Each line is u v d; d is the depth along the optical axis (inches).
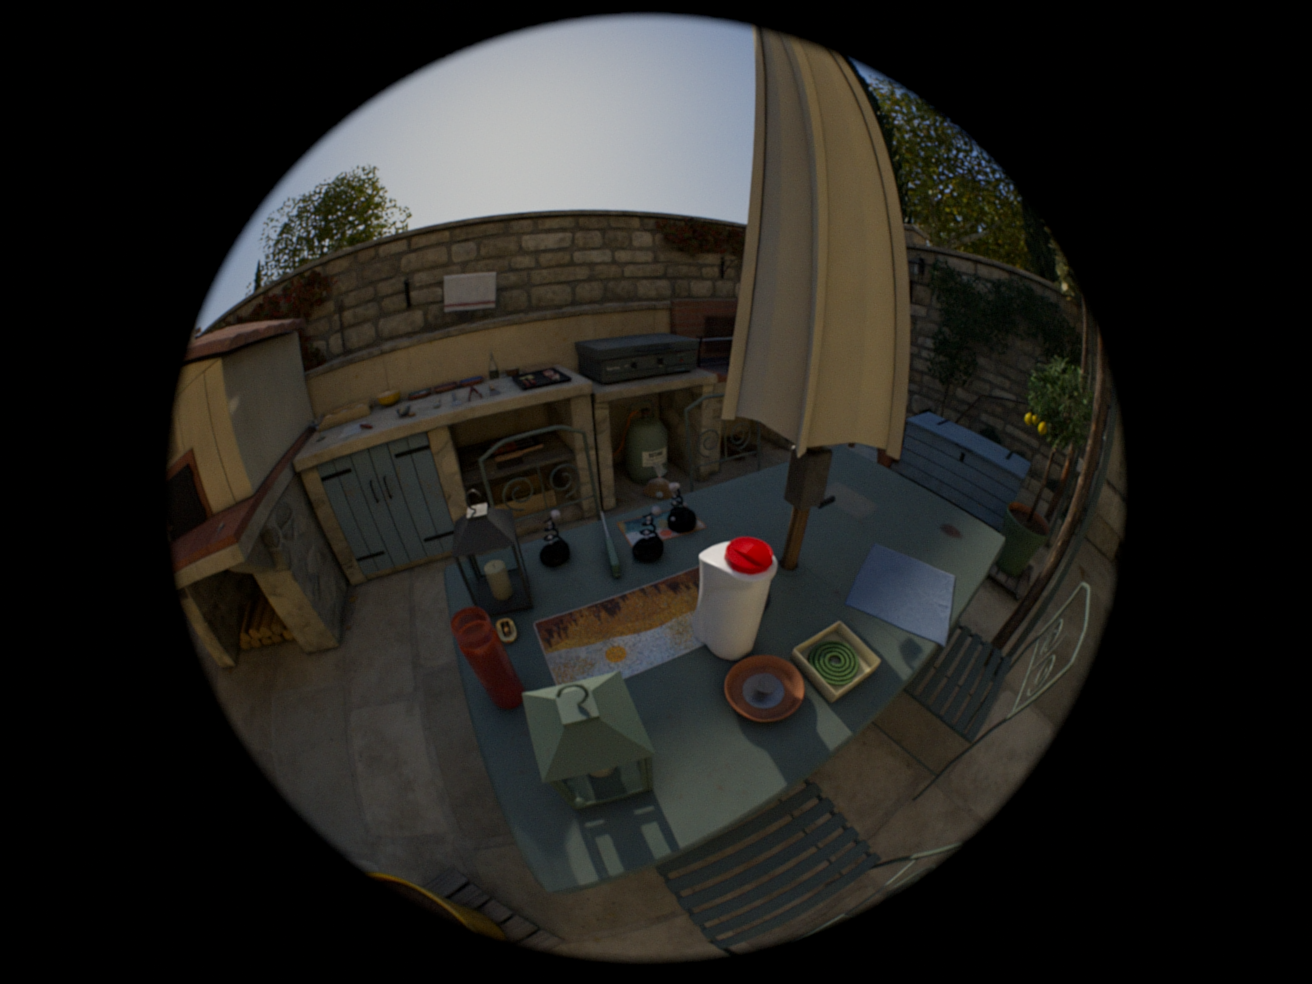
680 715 23.75
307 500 60.66
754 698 24.18
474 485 102.68
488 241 113.76
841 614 30.67
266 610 52.84
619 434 118.36
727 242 154.19
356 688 48.90
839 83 11.23
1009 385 101.72
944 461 93.11
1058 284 52.54
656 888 26.43
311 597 51.40
